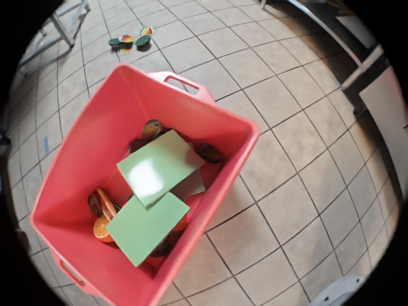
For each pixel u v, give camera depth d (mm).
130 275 420
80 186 481
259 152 672
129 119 584
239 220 608
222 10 911
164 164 555
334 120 719
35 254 513
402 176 451
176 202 493
